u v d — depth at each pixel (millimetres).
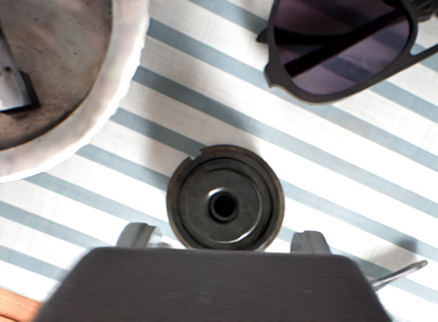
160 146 190
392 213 205
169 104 186
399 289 213
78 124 144
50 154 145
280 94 189
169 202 180
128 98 184
